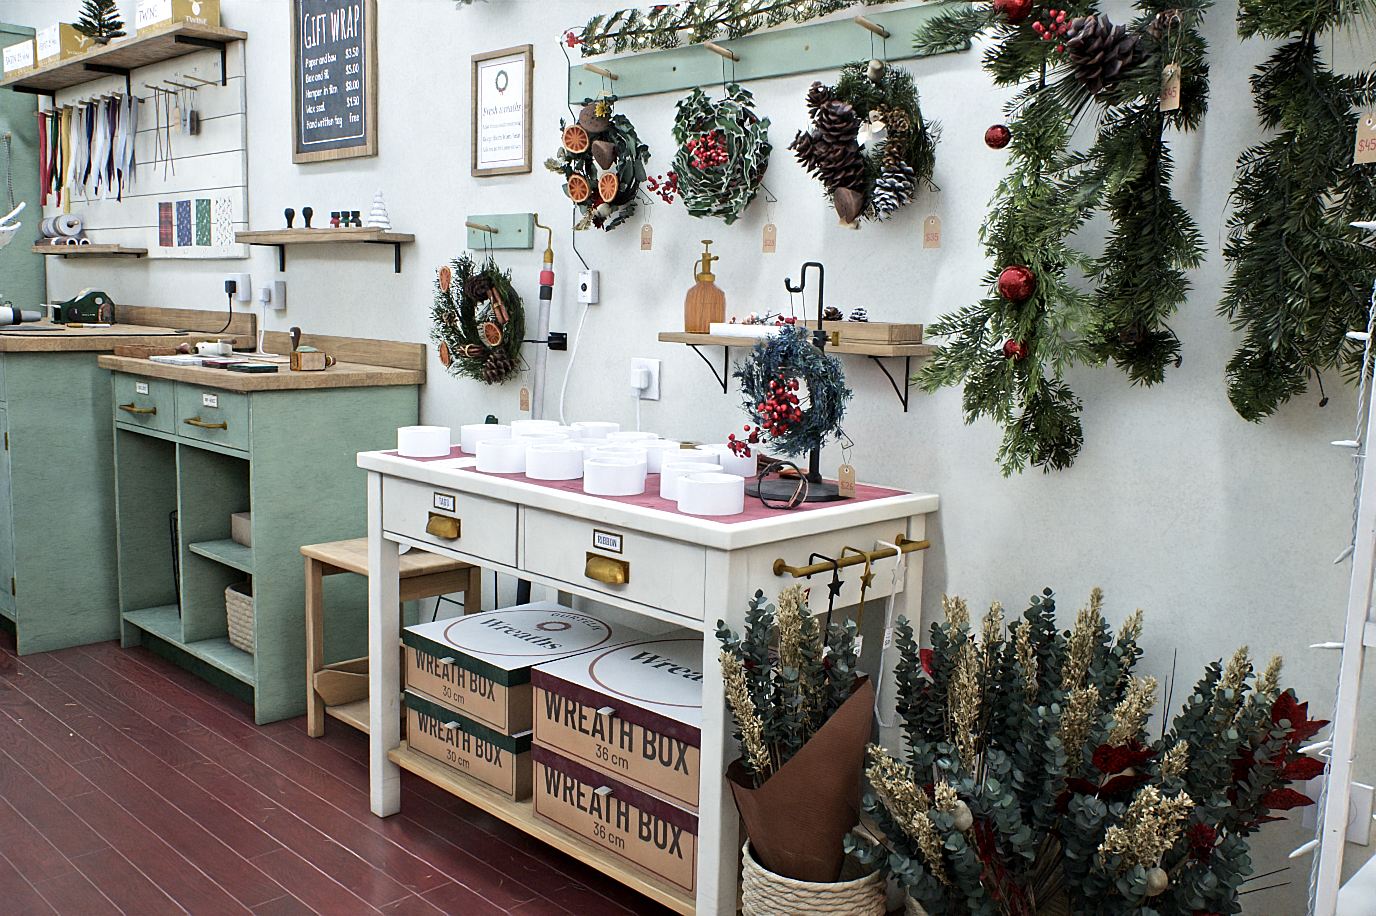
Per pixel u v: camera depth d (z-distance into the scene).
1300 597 1.692
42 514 3.459
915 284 2.098
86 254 4.742
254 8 3.685
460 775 2.336
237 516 3.231
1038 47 1.771
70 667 3.370
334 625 3.080
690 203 2.335
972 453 2.044
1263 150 1.683
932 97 2.047
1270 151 1.629
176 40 3.692
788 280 1.955
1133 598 1.864
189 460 3.203
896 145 2.008
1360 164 1.463
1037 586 1.977
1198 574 1.790
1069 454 1.898
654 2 2.491
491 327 2.798
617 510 1.865
